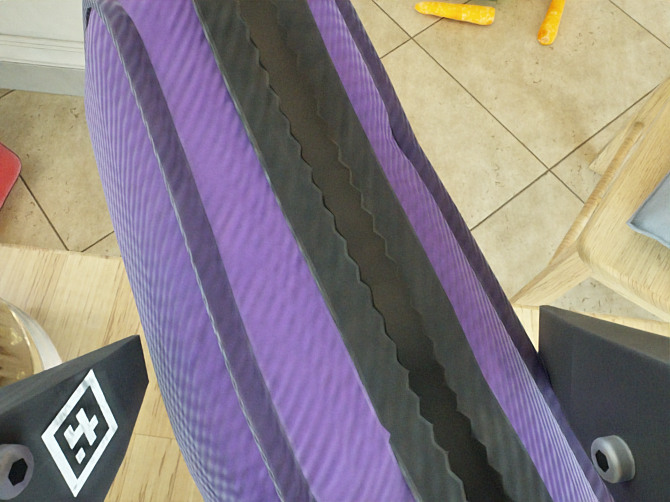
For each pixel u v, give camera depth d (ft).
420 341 0.272
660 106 2.951
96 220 3.705
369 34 4.259
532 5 4.346
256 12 0.293
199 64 0.285
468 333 0.294
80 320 0.907
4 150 3.530
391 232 0.289
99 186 3.799
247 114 0.281
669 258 1.990
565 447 0.300
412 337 0.272
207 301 0.260
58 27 3.388
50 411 0.241
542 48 4.192
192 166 0.278
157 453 0.831
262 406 0.249
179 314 0.277
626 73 4.099
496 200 3.729
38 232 3.678
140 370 0.328
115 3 0.287
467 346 0.286
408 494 0.256
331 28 0.324
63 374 0.260
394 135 0.335
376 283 0.275
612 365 0.248
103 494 0.278
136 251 0.307
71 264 0.943
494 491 0.257
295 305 0.262
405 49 4.202
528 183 3.773
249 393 0.250
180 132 0.281
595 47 4.189
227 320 0.257
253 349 0.259
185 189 0.271
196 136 0.280
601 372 0.257
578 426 0.284
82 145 3.920
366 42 0.339
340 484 0.249
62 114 4.018
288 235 0.272
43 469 0.236
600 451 0.249
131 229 0.307
